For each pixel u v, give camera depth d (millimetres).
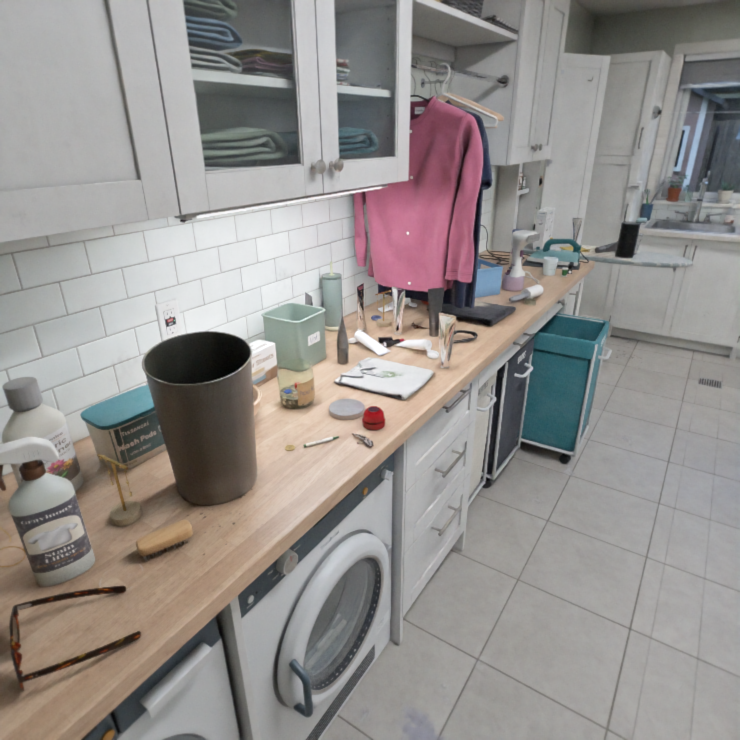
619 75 3695
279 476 1130
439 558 1915
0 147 739
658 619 1851
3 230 758
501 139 2383
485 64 2308
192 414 912
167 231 1346
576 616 1867
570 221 3684
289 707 1279
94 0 798
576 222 3324
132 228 1264
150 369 1008
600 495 2484
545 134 2760
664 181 4232
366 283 2196
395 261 1947
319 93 1246
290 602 1173
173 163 964
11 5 713
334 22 1233
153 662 753
